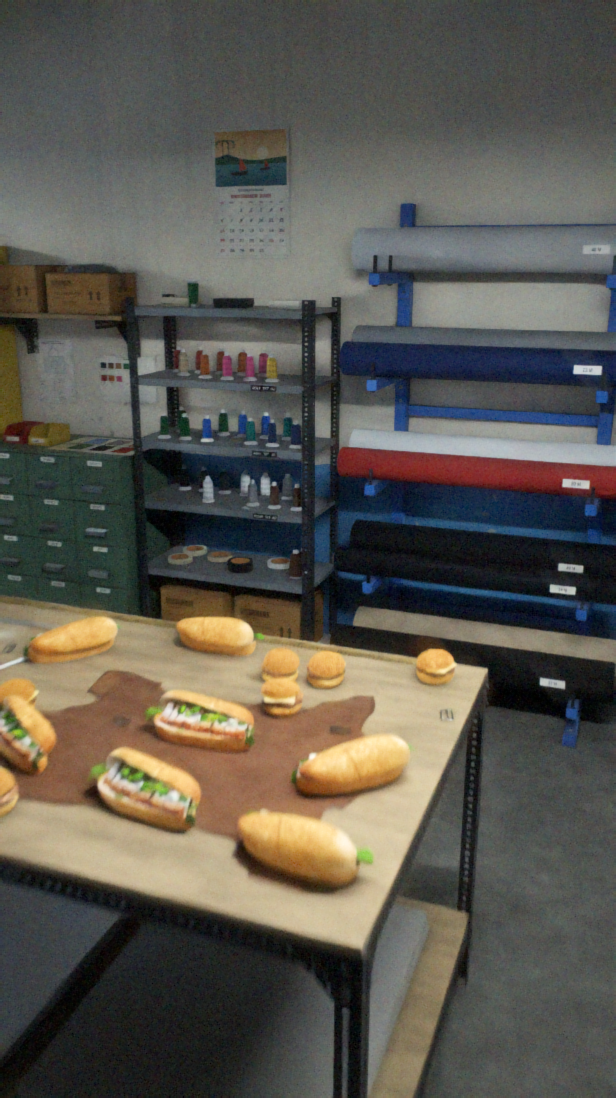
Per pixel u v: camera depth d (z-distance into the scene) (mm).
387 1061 1856
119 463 3867
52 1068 1781
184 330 4038
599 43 3186
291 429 3687
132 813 1512
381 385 3380
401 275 3475
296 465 4030
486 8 3278
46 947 2116
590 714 3704
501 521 3777
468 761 2168
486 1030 2182
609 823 2987
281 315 3487
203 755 1712
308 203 3693
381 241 3408
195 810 1541
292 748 1737
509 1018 2217
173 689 1980
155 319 4073
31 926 2183
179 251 3944
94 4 3774
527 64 3281
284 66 3578
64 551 4091
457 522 3845
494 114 3364
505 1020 2211
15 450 4030
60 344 4275
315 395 3909
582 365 3103
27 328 4284
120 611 4075
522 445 3466
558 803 3096
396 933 2141
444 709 1895
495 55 3309
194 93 3731
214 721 1729
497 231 3279
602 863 2788
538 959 2404
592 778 3246
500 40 3290
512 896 2642
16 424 4228
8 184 4143
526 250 3235
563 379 3147
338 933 1264
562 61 3240
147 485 4097
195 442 3813
